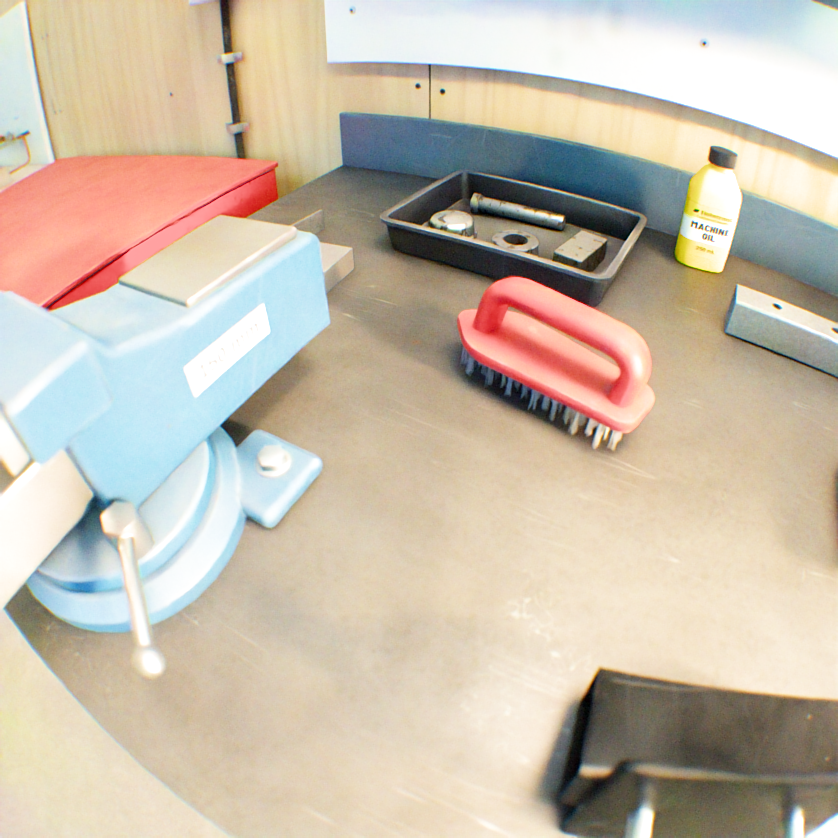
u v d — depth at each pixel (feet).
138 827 2.445
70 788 2.535
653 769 0.487
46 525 0.755
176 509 0.920
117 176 2.803
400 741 0.740
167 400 0.906
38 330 0.642
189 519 0.921
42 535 0.749
